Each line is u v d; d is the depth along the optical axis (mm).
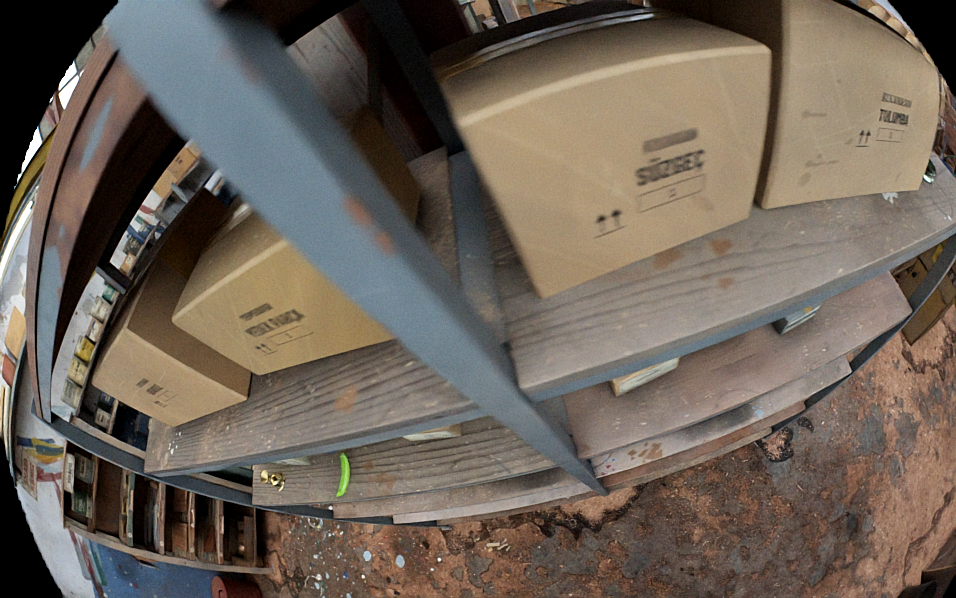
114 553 876
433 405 282
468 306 208
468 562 1589
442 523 1603
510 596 1437
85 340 1105
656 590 1236
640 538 1392
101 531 840
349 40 438
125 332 216
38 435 538
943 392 855
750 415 747
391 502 965
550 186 201
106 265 429
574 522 1538
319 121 93
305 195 99
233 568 1538
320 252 121
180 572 1365
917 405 968
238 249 246
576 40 182
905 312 389
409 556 1691
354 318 293
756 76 142
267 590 1794
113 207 228
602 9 226
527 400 292
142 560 999
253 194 92
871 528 865
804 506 1131
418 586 1586
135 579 938
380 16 285
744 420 748
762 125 176
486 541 1621
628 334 255
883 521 836
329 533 1902
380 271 136
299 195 98
